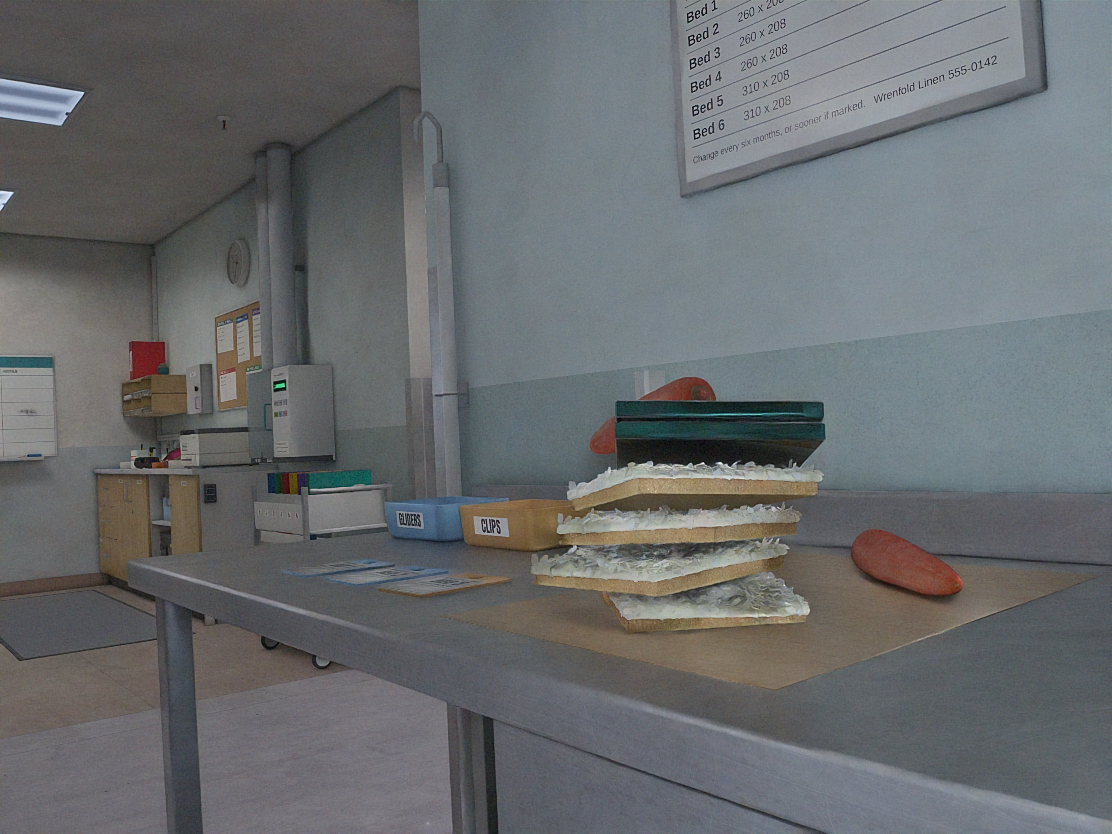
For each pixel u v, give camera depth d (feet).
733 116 3.600
